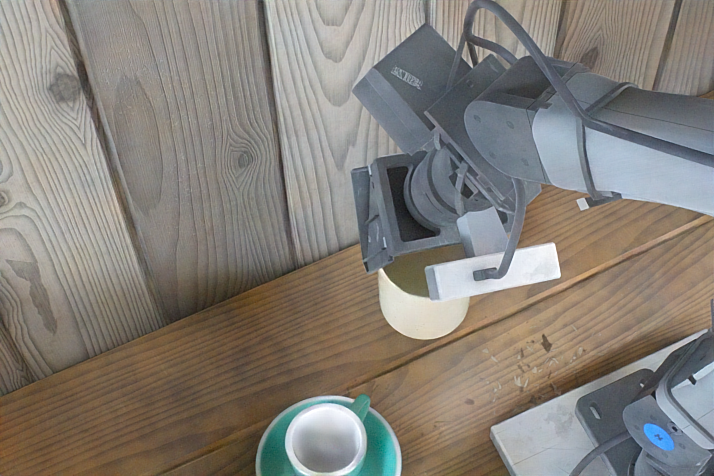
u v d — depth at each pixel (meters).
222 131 0.863
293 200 0.974
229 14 0.773
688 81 1.131
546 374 0.971
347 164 0.971
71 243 0.880
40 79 0.737
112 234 0.896
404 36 0.876
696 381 0.733
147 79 0.784
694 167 0.589
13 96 0.737
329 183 0.980
